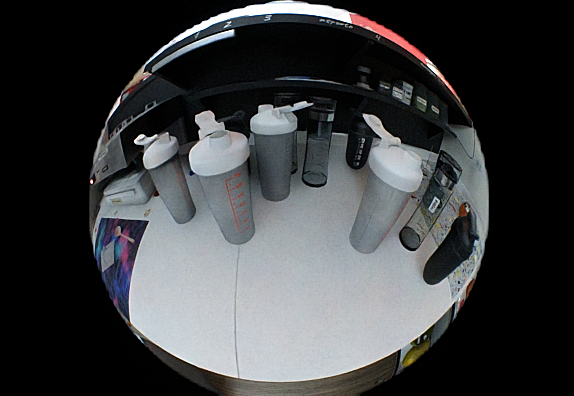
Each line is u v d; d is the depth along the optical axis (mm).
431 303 211
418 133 647
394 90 418
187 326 204
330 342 206
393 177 198
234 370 153
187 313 225
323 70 483
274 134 310
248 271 309
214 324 222
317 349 198
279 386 524
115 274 212
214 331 211
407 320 204
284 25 195
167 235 352
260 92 544
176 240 345
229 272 304
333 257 333
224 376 531
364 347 186
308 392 460
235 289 280
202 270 300
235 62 433
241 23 156
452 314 199
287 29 231
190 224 383
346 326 226
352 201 450
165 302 228
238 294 273
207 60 394
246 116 610
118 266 239
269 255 336
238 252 339
